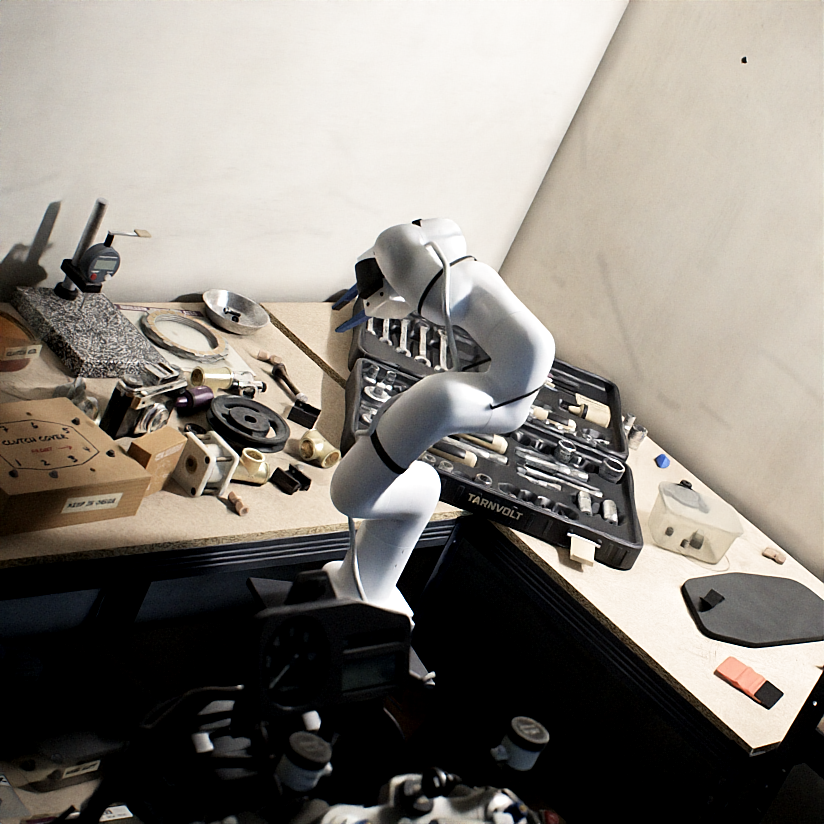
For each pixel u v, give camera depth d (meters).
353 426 3.532
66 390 3.253
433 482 3.142
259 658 2.199
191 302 3.813
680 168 4.112
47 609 4.019
